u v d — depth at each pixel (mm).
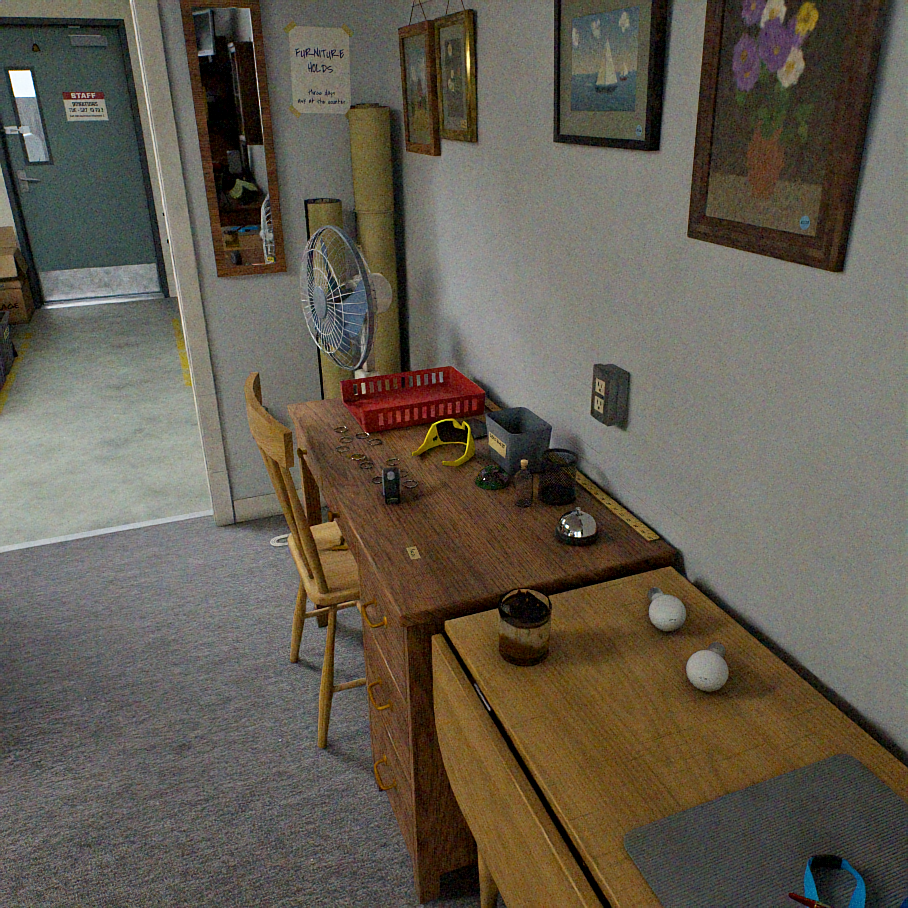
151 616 2567
